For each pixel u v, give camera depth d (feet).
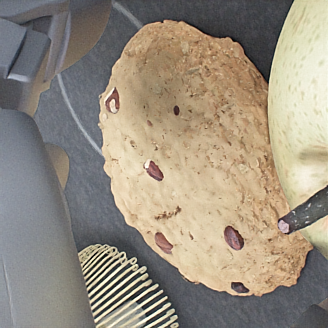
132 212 1.035
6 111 0.615
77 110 1.176
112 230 1.233
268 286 0.973
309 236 0.546
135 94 0.960
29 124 0.616
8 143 0.590
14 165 0.577
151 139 0.958
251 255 0.945
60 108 1.204
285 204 0.902
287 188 0.561
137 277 1.235
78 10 0.815
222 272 0.979
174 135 0.926
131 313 1.255
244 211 0.907
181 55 0.926
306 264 0.972
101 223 1.247
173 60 0.923
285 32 0.544
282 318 1.040
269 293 1.038
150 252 1.186
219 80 0.897
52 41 0.807
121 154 1.012
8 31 0.721
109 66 1.086
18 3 0.762
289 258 0.943
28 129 0.610
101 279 1.310
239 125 0.890
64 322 0.522
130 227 1.197
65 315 0.525
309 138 0.522
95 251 1.228
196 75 0.906
